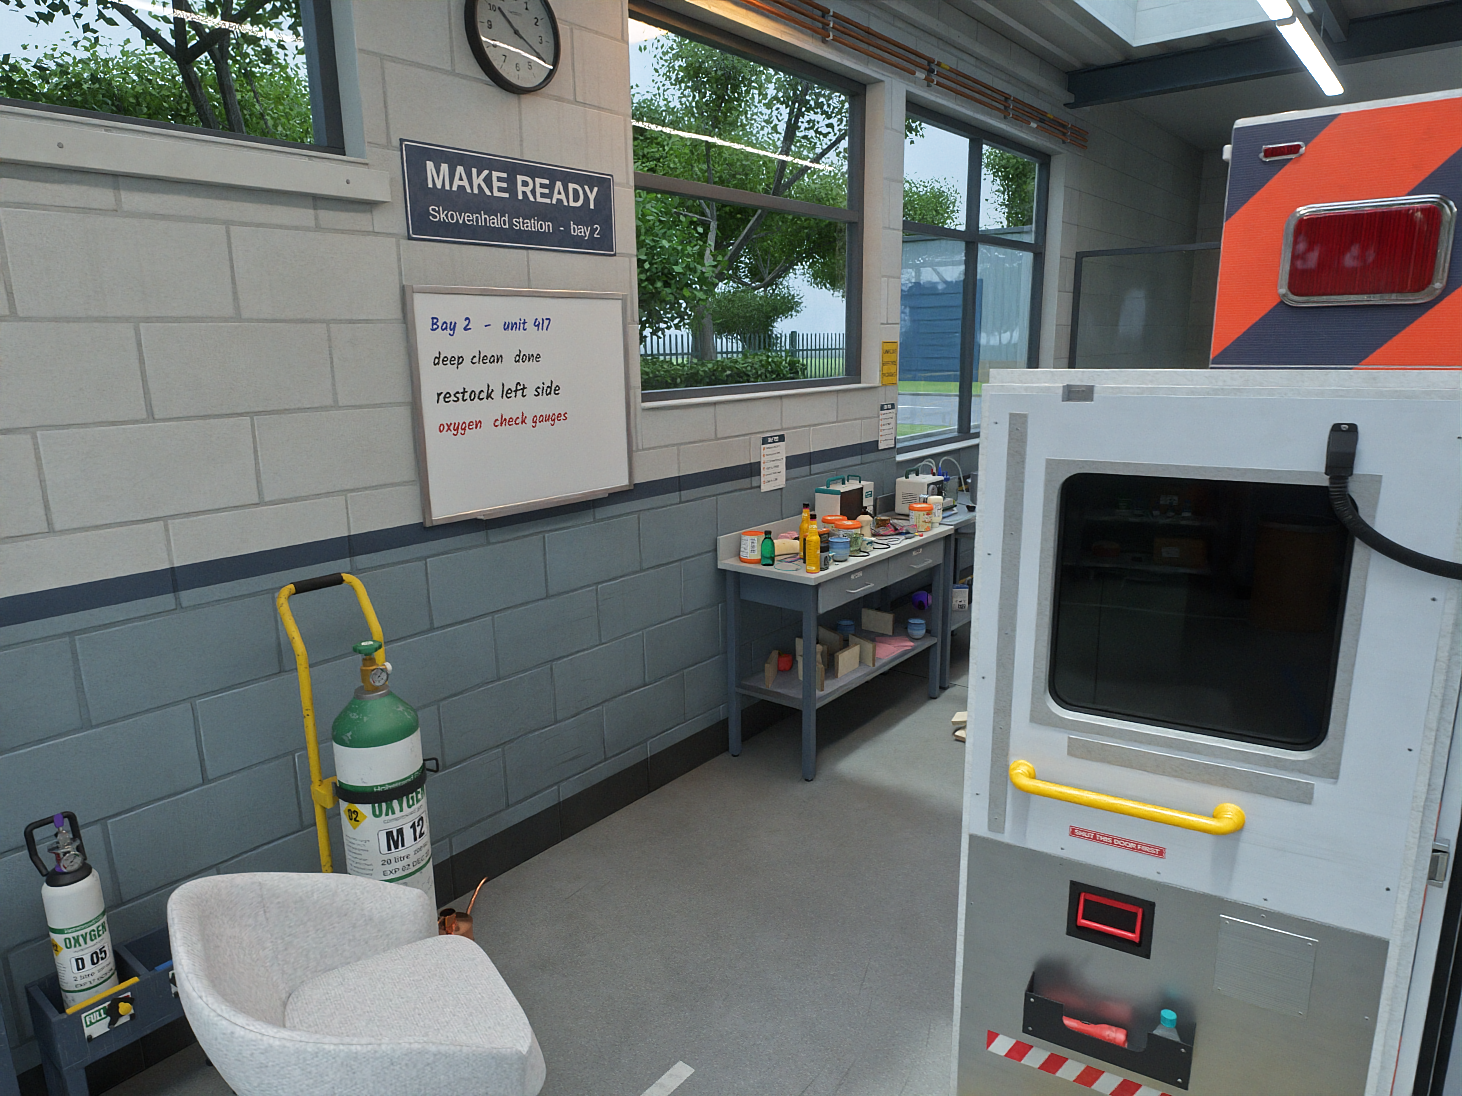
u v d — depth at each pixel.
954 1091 2.071
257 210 2.254
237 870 2.423
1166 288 8.387
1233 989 1.714
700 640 3.803
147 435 2.129
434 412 2.690
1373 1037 1.611
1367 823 1.551
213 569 2.280
